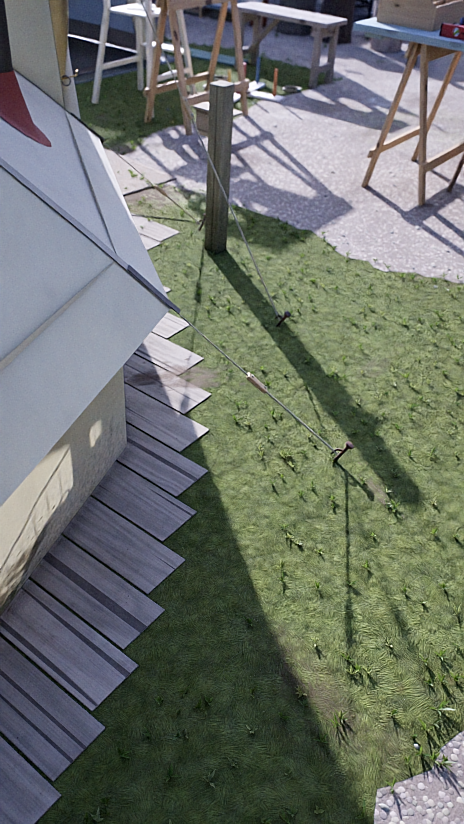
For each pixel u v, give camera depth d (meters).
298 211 3.529
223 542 1.835
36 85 2.558
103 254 1.704
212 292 2.851
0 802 1.313
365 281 2.989
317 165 4.057
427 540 1.875
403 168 4.090
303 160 4.111
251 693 1.510
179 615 1.655
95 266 1.670
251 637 1.619
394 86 5.529
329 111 4.909
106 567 1.753
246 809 1.329
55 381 1.457
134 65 5.626
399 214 3.564
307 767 1.396
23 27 2.450
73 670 1.529
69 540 1.814
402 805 1.349
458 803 1.356
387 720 1.480
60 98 2.633
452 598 1.732
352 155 4.221
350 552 1.830
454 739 1.455
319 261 3.113
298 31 6.835
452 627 1.667
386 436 2.201
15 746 1.399
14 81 1.977
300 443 2.155
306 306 2.801
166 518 1.884
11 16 2.412
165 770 1.377
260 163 4.036
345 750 1.426
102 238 1.770
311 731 1.453
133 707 1.474
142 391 2.314
